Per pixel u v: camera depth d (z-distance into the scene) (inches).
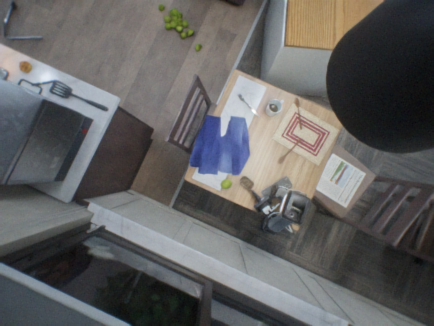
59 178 45.47
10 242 29.32
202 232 69.96
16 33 85.30
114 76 84.14
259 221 80.53
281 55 57.72
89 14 85.76
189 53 84.68
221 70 84.23
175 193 81.23
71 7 85.95
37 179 40.01
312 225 80.41
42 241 35.35
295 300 47.77
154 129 82.79
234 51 84.70
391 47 9.62
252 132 52.86
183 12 85.75
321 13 53.37
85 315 22.77
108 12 85.80
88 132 48.55
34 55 84.72
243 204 51.76
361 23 11.76
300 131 52.68
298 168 52.29
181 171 81.76
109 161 57.83
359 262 79.54
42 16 85.73
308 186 52.01
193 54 84.65
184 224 68.69
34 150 36.63
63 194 47.68
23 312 20.28
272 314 46.76
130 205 64.63
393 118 10.58
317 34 53.04
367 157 81.99
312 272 79.34
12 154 33.55
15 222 33.73
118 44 84.95
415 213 47.73
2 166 33.43
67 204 47.50
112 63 84.47
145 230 48.78
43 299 22.44
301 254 79.75
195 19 85.56
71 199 48.74
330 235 80.17
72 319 21.72
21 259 30.20
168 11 85.79
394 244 46.89
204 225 77.36
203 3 85.98
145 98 83.56
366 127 12.18
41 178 40.77
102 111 48.85
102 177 57.95
